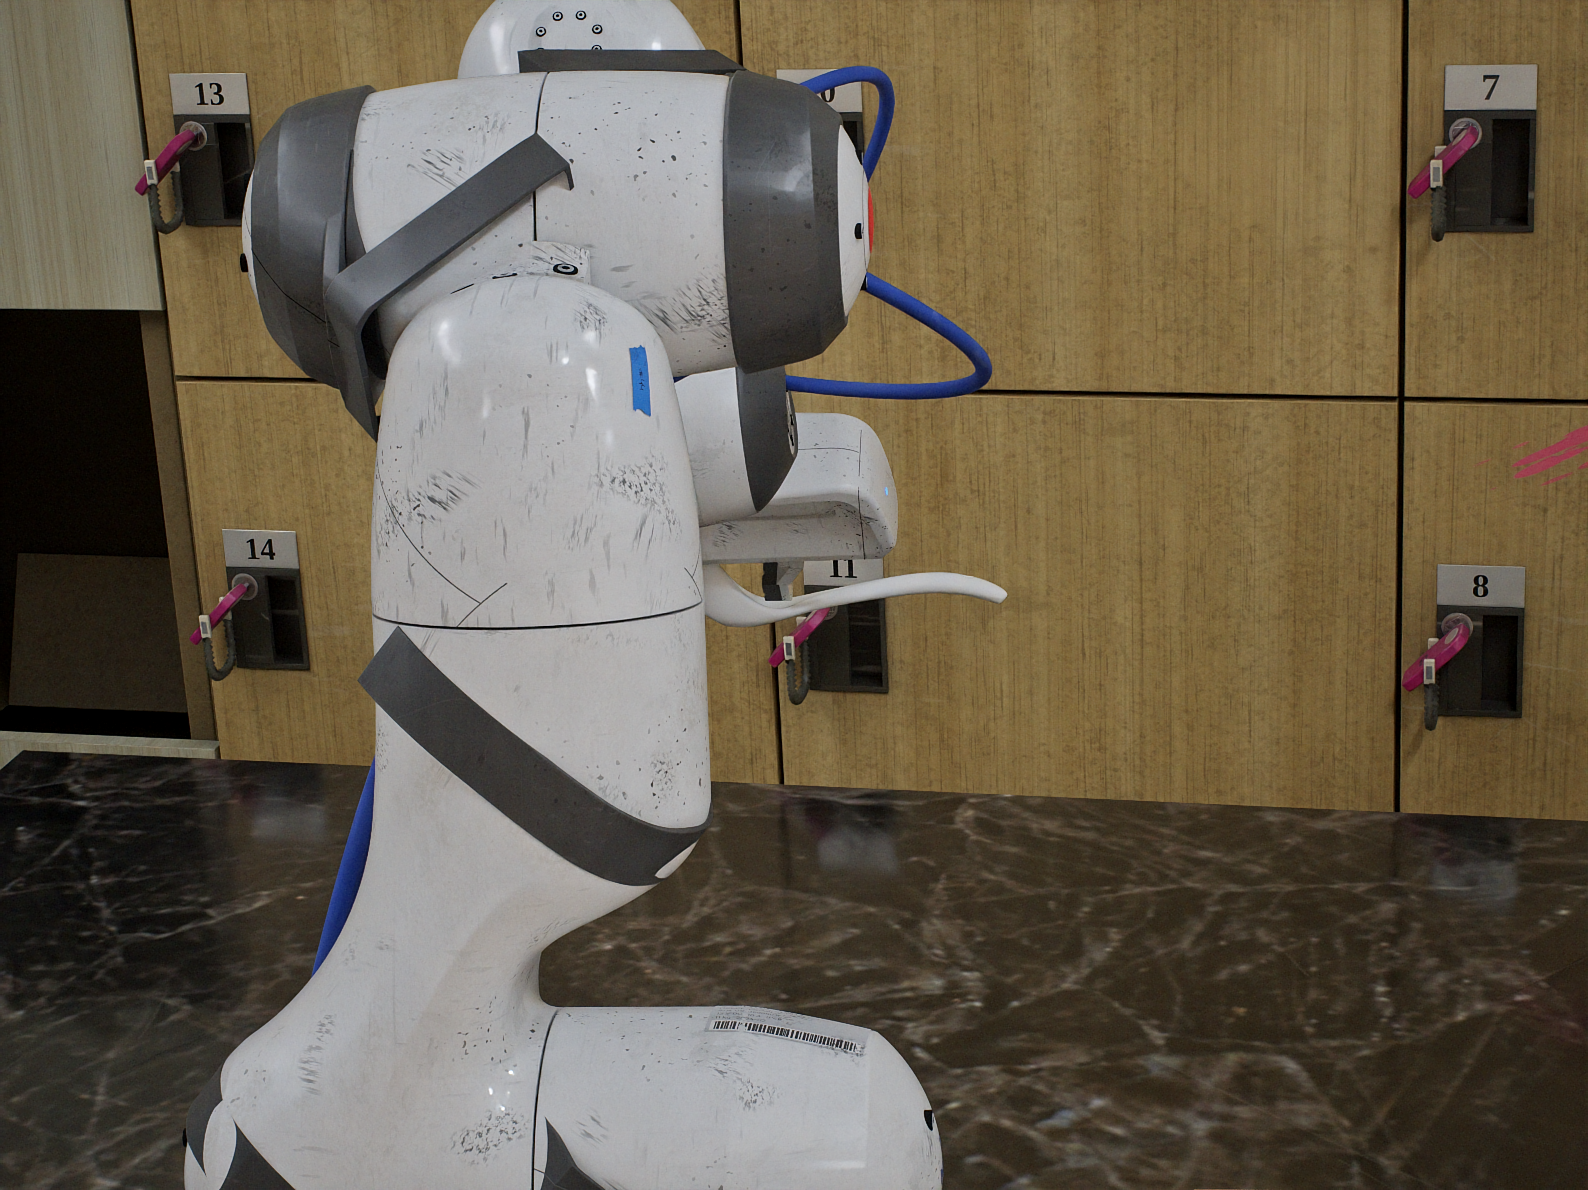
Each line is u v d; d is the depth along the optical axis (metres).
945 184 2.245
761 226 1.098
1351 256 2.196
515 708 1.037
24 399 3.044
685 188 1.099
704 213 1.099
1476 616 2.258
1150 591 2.310
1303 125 2.174
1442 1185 1.720
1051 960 1.993
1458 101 2.143
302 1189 1.070
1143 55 2.183
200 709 2.550
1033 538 2.318
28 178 2.408
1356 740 2.312
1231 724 2.330
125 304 2.424
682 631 1.063
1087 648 2.336
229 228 2.384
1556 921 2.007
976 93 2.219
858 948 2.023
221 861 2.198
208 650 2.454
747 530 1.714
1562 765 2.282
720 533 1.718
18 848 2.237
